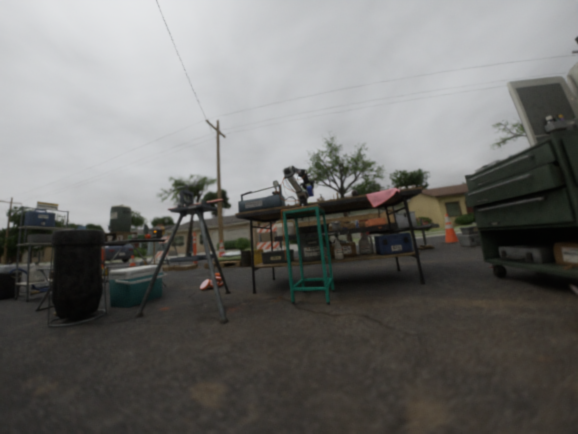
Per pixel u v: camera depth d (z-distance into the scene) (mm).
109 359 772
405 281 1663
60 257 1244
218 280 2318
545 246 1029
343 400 505
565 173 748
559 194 780
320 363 696
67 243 1262
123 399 536
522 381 425
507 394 402
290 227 3963
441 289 1307
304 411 482
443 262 2199
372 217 4564
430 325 849
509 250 1219
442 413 403
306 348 814
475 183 1389
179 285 2555
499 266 1302
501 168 1122
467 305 977
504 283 1177
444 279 1530
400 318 977
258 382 619
